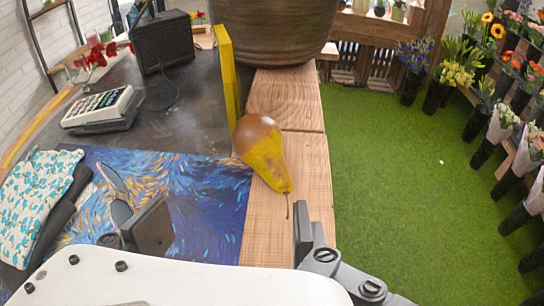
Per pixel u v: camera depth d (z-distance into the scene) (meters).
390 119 1.917
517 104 1.252
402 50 1.745
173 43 0.517
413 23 1.693
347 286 0.071
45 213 0.214
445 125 1.912
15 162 0.306
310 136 0.378
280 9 0.391
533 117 1.071
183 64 0.569
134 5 0.485
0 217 0.191
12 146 0.340
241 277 0.054
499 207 1.251
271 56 0.481
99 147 0.346
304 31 0.442
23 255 0.159
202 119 0.403
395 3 1.674
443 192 1.362
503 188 1.183
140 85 0.496
